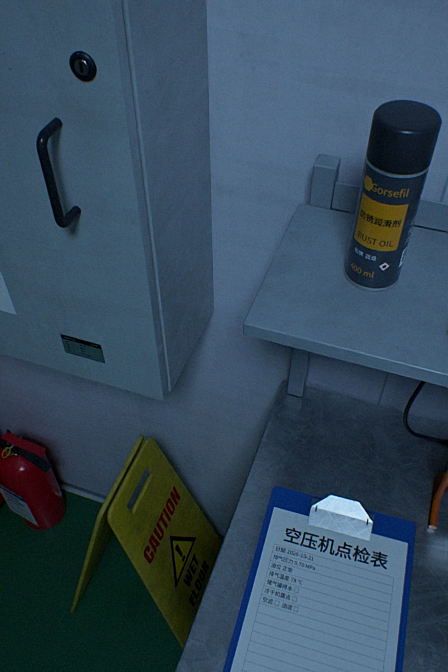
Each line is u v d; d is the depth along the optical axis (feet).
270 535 3.098
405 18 2.161
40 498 5.554
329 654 2.726
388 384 3.547
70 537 5.922
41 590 5.585
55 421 5.355
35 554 5.811
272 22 2.326
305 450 3.445
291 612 2.847
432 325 2.194
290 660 2.711
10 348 3.290
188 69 2.347
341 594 2.901
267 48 2.403
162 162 2.333
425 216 2.534
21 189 2.392
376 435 3.509
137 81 1.977
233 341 3.749
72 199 2.336
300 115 2.555
